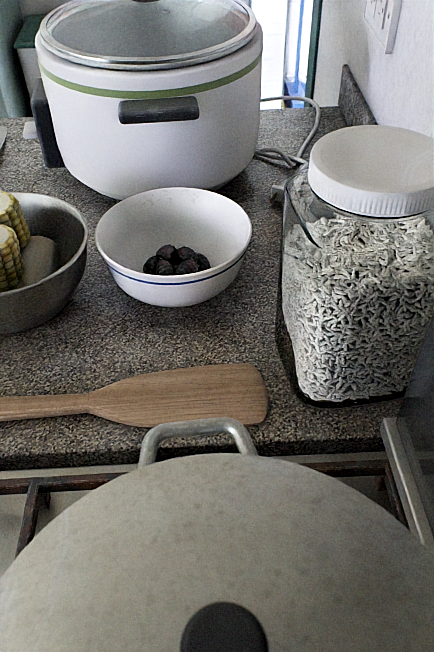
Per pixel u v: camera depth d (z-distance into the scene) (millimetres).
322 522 312
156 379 540
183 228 671
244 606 276
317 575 288
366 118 796
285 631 268
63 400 521
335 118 918
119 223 637
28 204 645
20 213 591
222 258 647
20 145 874
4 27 2518
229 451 508
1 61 2451
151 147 669
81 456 503
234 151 716
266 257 678
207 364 564
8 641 277
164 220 666
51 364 568
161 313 616
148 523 312
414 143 442
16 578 301
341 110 926
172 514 315
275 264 669
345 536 307
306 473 341
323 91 1078
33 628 279
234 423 376
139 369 561
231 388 534
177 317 611
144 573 290
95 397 523
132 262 646
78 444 503
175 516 314
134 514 318
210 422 376
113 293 639
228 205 635
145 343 585
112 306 624
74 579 293
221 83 649
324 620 273
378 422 514
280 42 2272
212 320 607
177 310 618
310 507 320
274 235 708
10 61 2574
